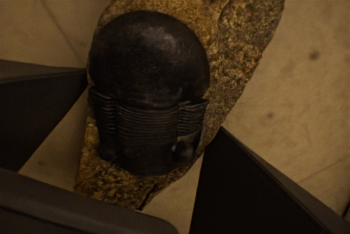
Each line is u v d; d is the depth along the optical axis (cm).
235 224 6.2
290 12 9.1
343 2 8.9
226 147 8.8
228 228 6.4
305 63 10.2
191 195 13.9
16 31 8.7
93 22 8.8
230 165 8.0
